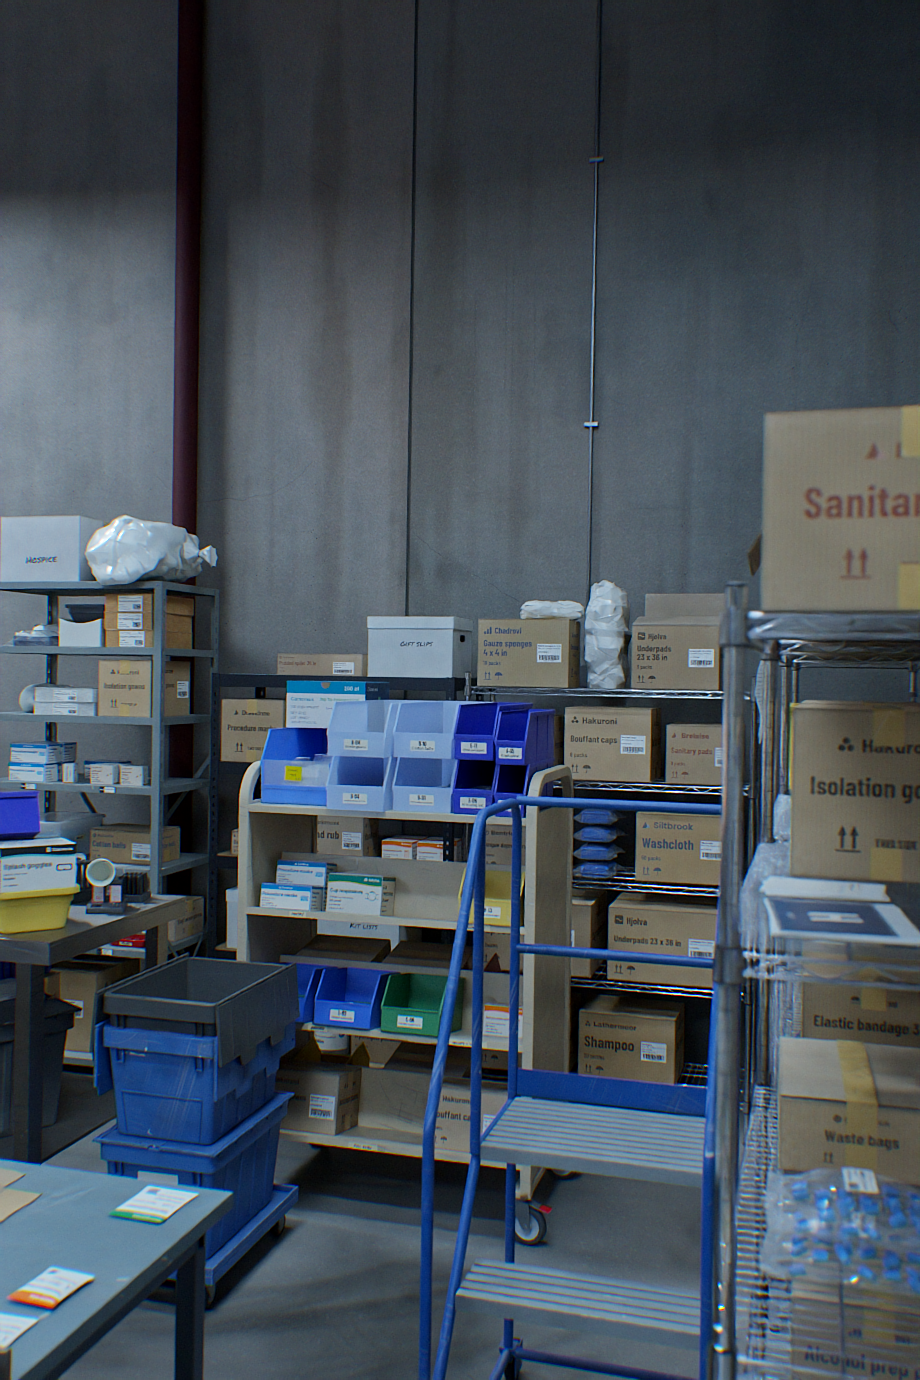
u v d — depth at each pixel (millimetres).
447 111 5904
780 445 1496
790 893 1880
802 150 5457
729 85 5542
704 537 5581
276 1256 3944
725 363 5552
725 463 5554
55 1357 1818
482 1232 4136
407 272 5964
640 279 5655
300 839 4749
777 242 5488
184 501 6152
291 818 4664
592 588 5250
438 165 5918
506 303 5829
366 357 6023
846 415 1476
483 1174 4615
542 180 5779
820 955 2764
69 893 3748
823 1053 2295
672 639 5115
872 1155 2029
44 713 5587
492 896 4333
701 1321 2376
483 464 5863
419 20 5941
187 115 6132
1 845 3691
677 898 5341
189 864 5700
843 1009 2558
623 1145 2893
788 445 1494
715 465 5566
